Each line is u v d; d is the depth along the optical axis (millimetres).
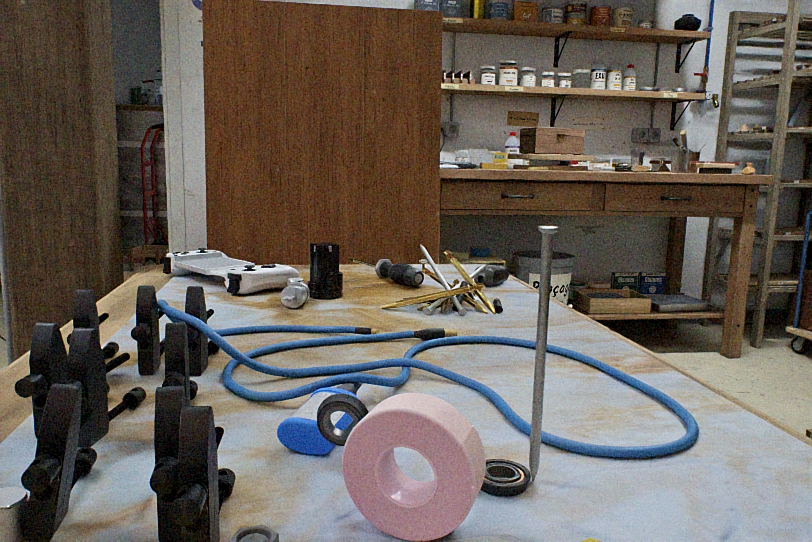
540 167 2930
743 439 455
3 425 459
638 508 360
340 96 1320
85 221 1007
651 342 3330
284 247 1336
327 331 702
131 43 6514
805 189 3627
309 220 1338
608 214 2872
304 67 1303
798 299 3143
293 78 1302
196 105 3136
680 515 354
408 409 314
